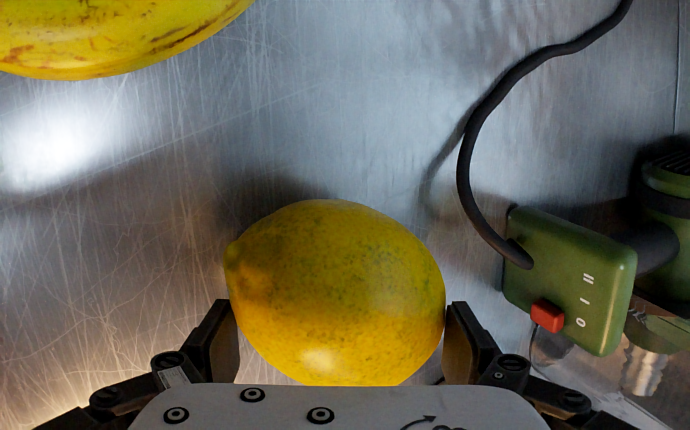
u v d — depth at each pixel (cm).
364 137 19.8
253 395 9.7
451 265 24.6
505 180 24.6
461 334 14.6
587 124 26.7
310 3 17.0
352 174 20.1
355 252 14.3
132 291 17.2
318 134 18.8
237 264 15.0
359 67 18.7
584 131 26.7
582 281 20.5
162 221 17.0
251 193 18.3
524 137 24.3
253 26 16.3
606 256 18.9
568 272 21.2
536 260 23.3
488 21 21.0
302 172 19.0
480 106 21.9
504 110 23.1
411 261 15.3
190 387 10.1
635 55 27.4
